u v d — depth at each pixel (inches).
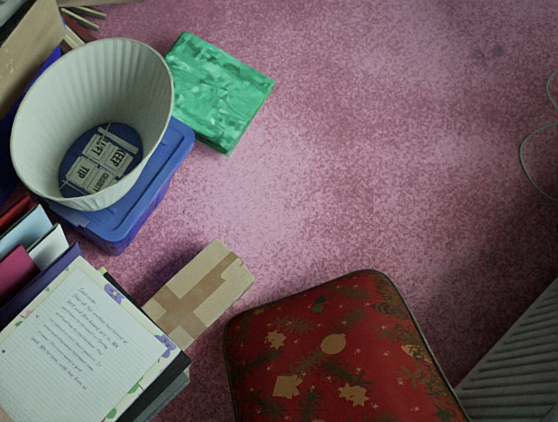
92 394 35.14
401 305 50.65
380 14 70.01
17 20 44.43
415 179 64.94
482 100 67.25
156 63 45.75
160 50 68.81
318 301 53.97
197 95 62.73
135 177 48.59
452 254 62.96
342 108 67.00
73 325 36.12
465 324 61.16
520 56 68.61
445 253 62.96
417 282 62.17
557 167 65.32
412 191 64.59
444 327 61.06
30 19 43.91
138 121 51.93
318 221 63.85
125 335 35.98
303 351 49.96
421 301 61.74
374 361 45.63
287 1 70.40
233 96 62.68
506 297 61.84
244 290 57.97
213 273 58.24
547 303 53.89
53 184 50.64
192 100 62.60
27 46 45.12
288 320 53.81
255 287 62.01
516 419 41.48
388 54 68.66
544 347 46.76
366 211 64.03
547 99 67.32
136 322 36.17
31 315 36.27
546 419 37.81
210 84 63.09
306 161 65.48
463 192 64.64
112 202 50.86
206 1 70.37
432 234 63.43
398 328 47.72
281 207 64.23
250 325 56.44
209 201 64.40
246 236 63.40
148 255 62.94
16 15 44.58
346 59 68.54
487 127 66.47
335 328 49.81
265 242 63.28
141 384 35.34
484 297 61.84
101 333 36.01
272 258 62.86
